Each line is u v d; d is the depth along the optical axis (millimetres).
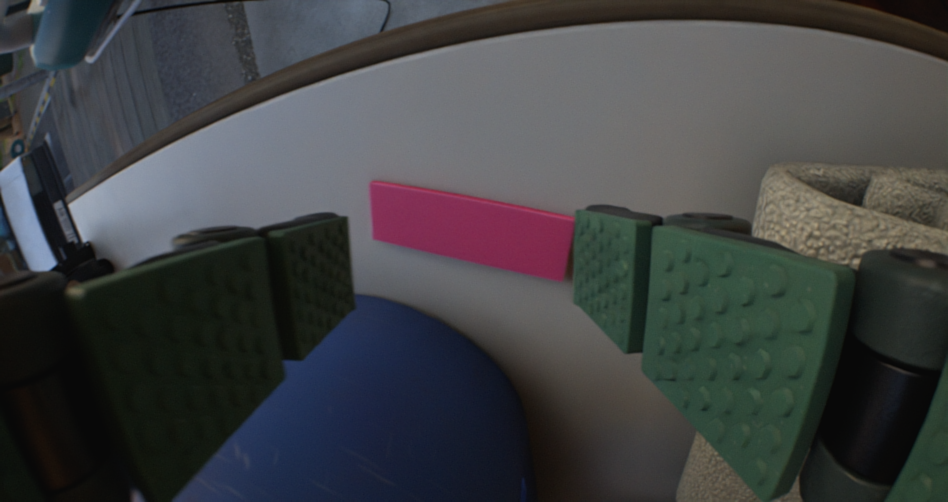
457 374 168
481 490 129
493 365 193
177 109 1388
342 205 180
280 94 160
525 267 162
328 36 1032
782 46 90
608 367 180
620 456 215
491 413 166
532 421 219
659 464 209
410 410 136
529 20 115
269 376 51
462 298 185
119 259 335
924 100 68
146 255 293
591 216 81
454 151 149
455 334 191
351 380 138
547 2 111
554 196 146
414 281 190
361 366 147
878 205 76
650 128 122
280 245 60
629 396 186
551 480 251
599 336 172
